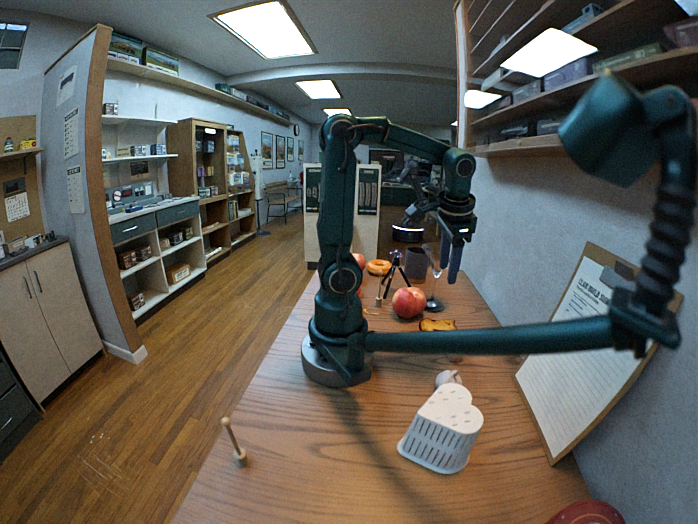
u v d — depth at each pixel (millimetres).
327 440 351
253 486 264
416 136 375
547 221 479
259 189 4155
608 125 89
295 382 470
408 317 678
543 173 484
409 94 4194
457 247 448
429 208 423
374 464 311
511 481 247
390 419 391
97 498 480
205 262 2662
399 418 392
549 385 339
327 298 436
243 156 3769
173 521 183
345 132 339
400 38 2087
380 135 358
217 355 1560
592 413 224
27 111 693
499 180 734
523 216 590
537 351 159
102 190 1037
